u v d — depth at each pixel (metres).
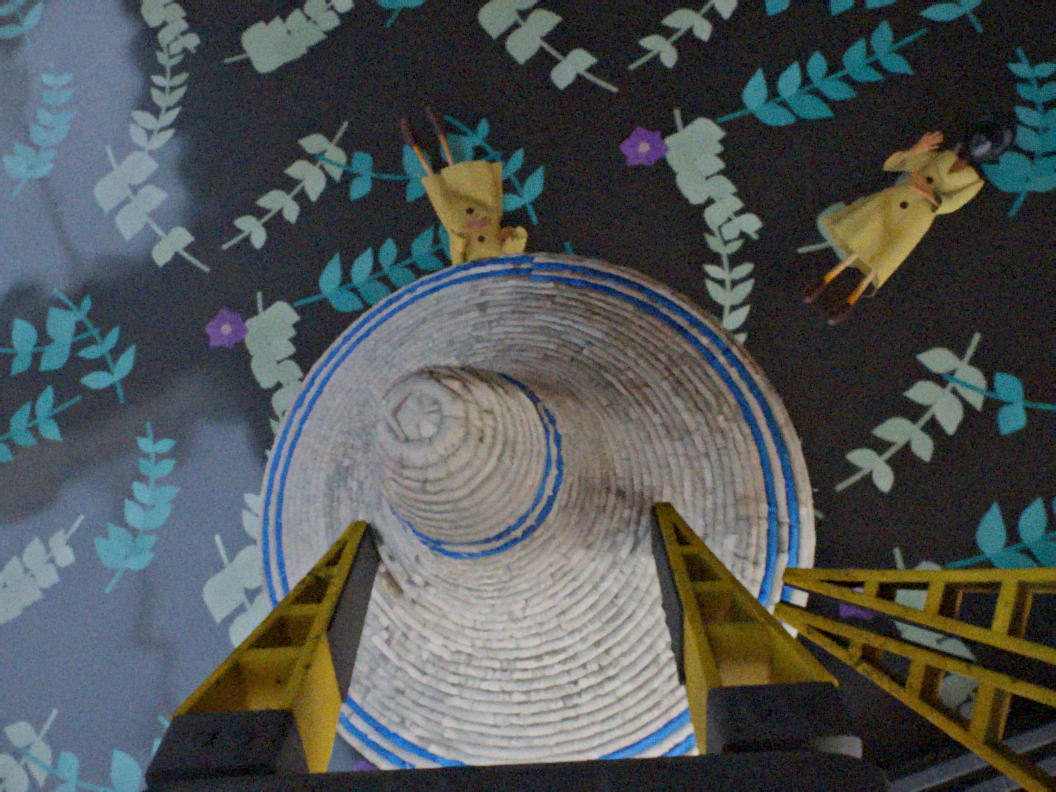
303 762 0.152
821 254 0.428
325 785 0.125
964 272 0.414
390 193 0.475
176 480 0.458
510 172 0.466
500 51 0.483
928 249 0.420
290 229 0.480
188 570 0.445
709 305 0.431
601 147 0.460
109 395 0.475
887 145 0.435
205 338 0.473
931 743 0.372
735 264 0.434
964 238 0.418
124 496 0.460
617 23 0.475
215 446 0.458
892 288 0.418
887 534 0.394
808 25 0.456
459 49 0.488
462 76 0.484
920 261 0.419
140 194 0.501
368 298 0.463
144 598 0.446
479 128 0.475
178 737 0.144
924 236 0.421
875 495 0.399
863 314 0.418
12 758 0.438
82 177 0.511
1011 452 0.393
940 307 0.413
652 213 0.447
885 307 0.417
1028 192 0.418
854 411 0.408
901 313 0.415
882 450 0.403
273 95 0.501
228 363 0.468
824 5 0.457
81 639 0.447
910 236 0.413
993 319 0.407
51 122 0.523
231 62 0.511
